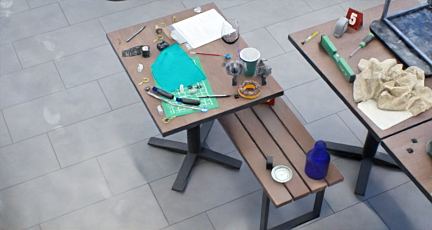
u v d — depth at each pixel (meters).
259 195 3.370
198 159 3.545
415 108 2.723
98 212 3.305
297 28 4.339
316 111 3.794
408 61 2.921
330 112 3.787
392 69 2.901
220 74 2.974
